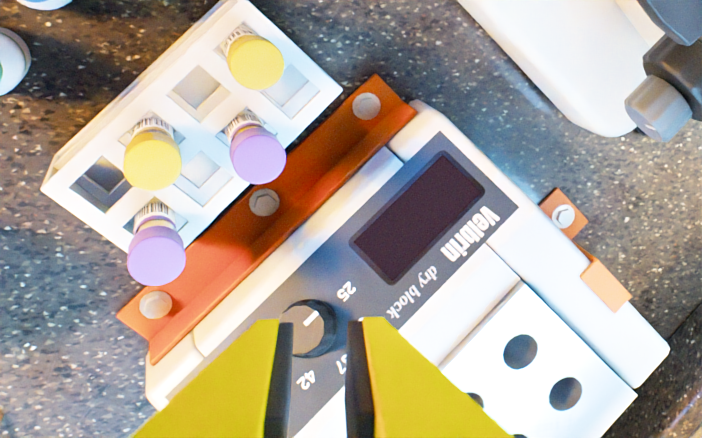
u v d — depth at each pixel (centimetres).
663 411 54.9
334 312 42.1
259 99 39.5
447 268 42.9
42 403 43.6
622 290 46.6
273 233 45.3
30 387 43.2
